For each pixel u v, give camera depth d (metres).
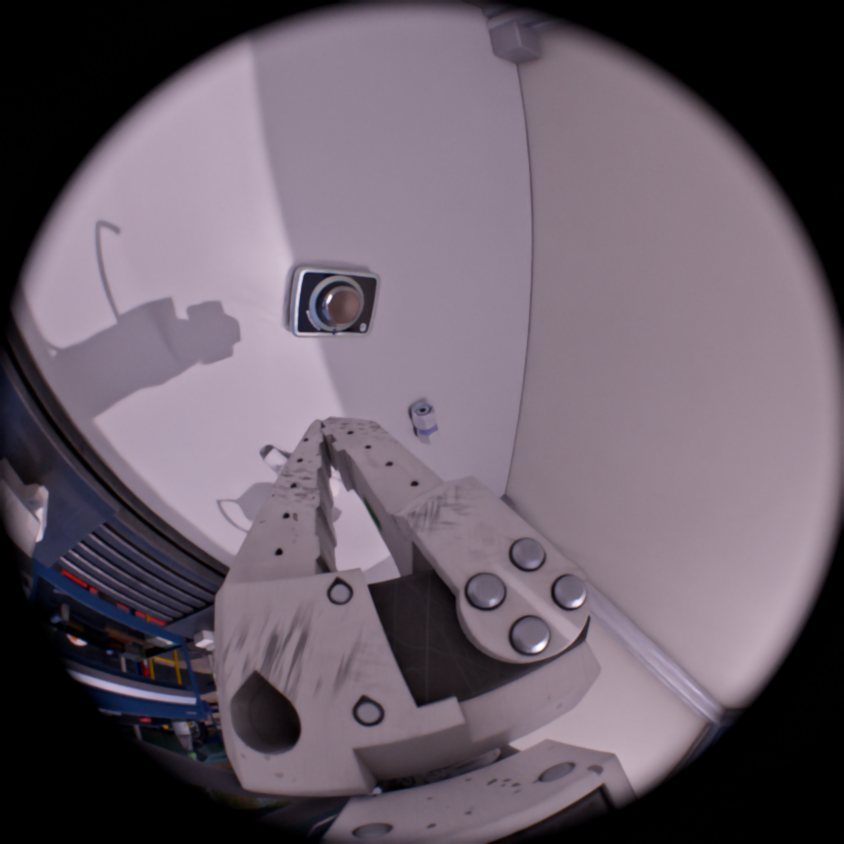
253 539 0.051
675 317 0.175
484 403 0.382
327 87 0.084
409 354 0.267
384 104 0.112
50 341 0.061
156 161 0.059
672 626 0.273
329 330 0.191
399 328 0.244
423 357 0.279
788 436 0.095
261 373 0.192
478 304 0.280
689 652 0.231
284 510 0.059
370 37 0.058
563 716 0.289
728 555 0.174
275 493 0.064
